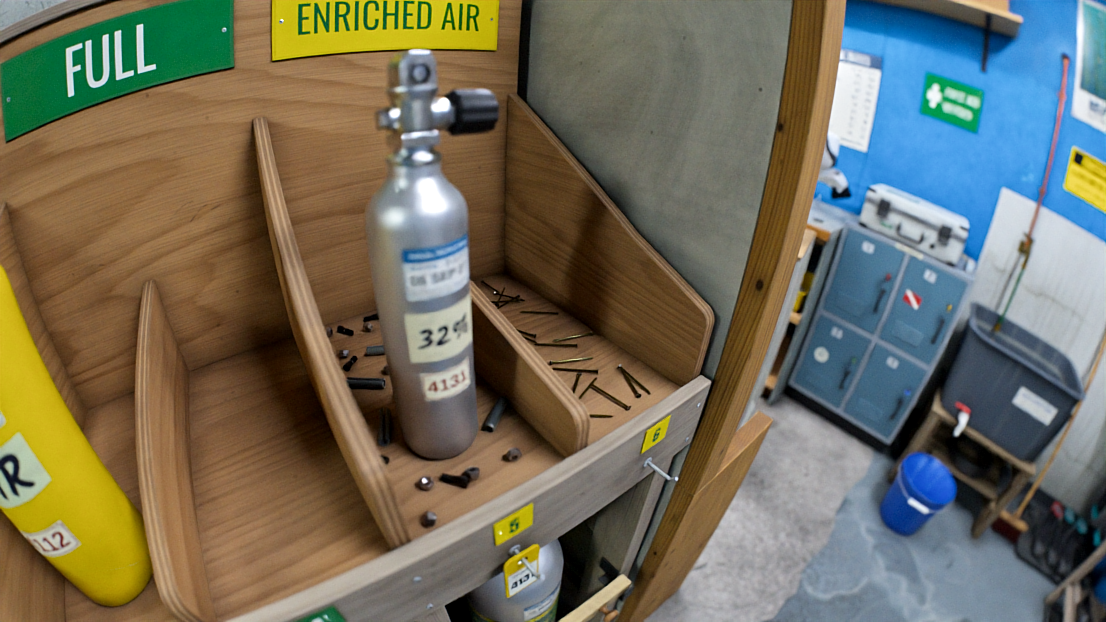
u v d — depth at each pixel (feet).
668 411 1.552
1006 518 3.728
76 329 1.104
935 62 4.149
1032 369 3.118
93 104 0.851
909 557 3.906
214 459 1.211
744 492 5.070
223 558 0.912
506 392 1.620
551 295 2.317
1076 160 2.809
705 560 4.238
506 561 1.292
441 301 1.084
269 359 1.736
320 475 1.251
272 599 0.854
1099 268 2.871
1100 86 2.020
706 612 3.686
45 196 0.830
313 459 1.303
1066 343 3.544
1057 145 3.013
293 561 0.970
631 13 1.528
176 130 1.164
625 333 1.958
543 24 1.924
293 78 1.399
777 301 1.596
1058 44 2.356
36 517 0.429
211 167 1.335
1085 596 1.873
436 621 1.330
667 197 1.733
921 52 4.258
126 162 1.062
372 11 1.451
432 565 1.039
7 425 0.379
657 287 1.731
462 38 1.771
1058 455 3.729
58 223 0.915
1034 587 2.858
